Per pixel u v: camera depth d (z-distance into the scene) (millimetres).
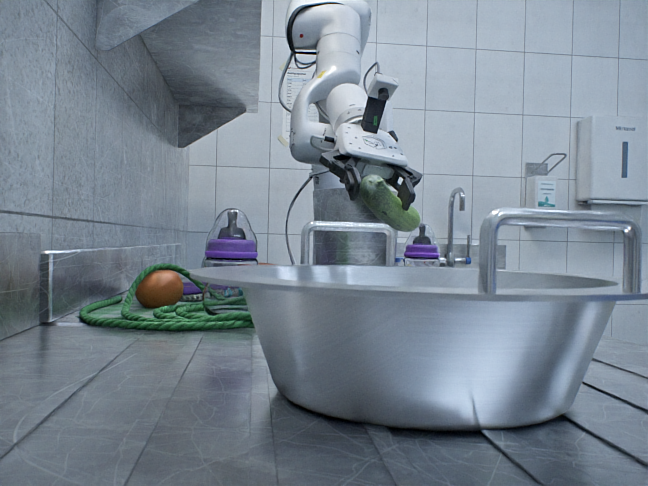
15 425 319
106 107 1044
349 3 1284
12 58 639
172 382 422
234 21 1212
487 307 303
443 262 2426
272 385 429
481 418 326
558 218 283
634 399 406
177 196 2031
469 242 2442
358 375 328
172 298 853
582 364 351
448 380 316
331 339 328
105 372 456
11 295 599
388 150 939
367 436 321
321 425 339
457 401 321
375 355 319
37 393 391
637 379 477
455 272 532
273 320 357
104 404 370
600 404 398
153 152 1534
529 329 313
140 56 1334
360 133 957
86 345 565
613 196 2426
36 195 720
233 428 329
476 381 317
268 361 390
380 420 332
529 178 2474
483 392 320
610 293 292
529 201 2469
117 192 1144
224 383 431
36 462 273
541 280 483
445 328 307
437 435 326
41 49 724
